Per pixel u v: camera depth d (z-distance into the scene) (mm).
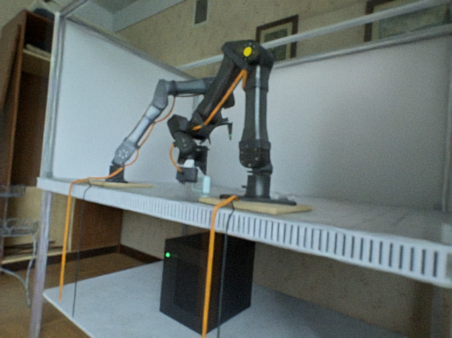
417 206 1191
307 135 1518
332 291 1507
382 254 391
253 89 690
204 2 2322
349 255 418
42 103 2580
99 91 1481
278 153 1620
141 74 1685
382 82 1307
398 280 1327
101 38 1465
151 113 1114
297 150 1548
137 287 1419
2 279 1907
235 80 702
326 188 1435
